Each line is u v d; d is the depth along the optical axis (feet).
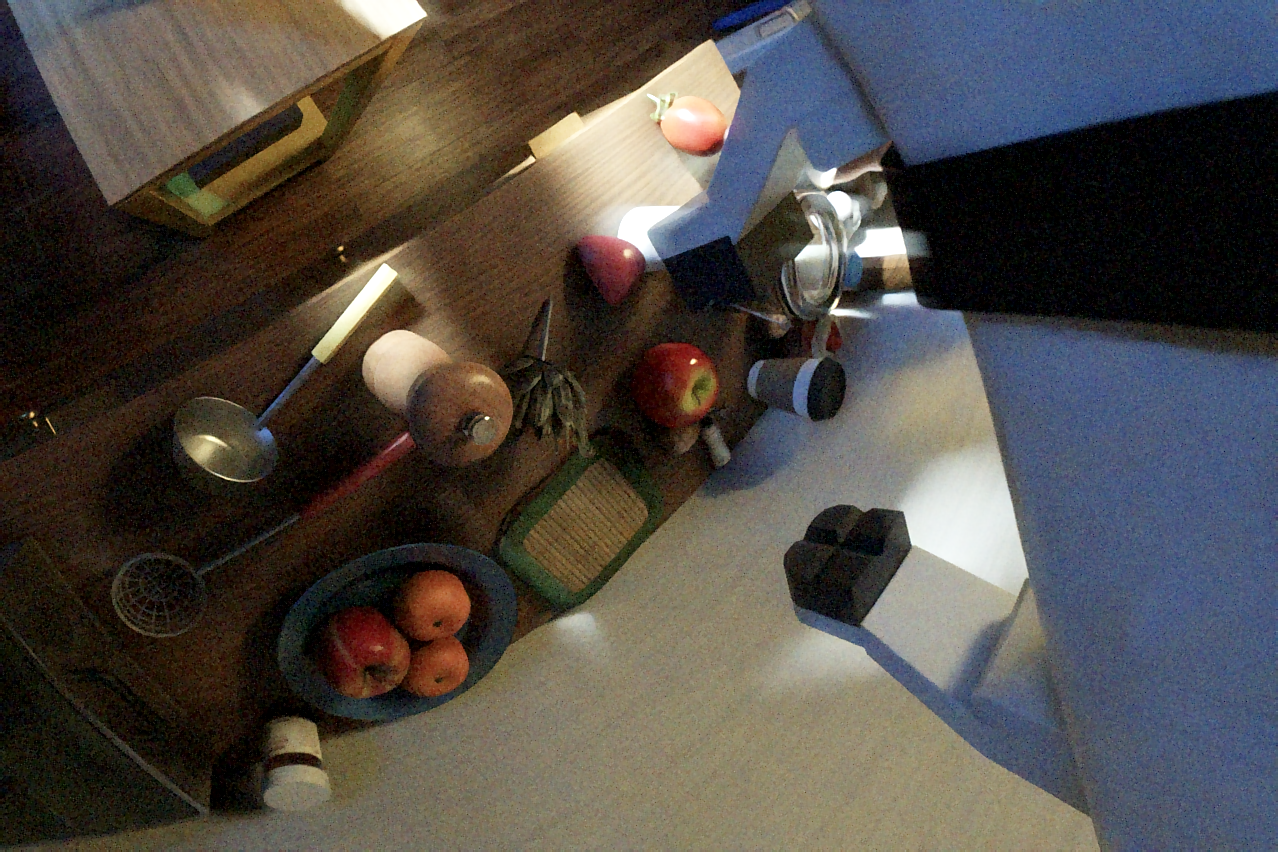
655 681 0.727
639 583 1.103
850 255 1.118
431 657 0.951
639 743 0.573
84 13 1.597
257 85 1.624
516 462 1.229
